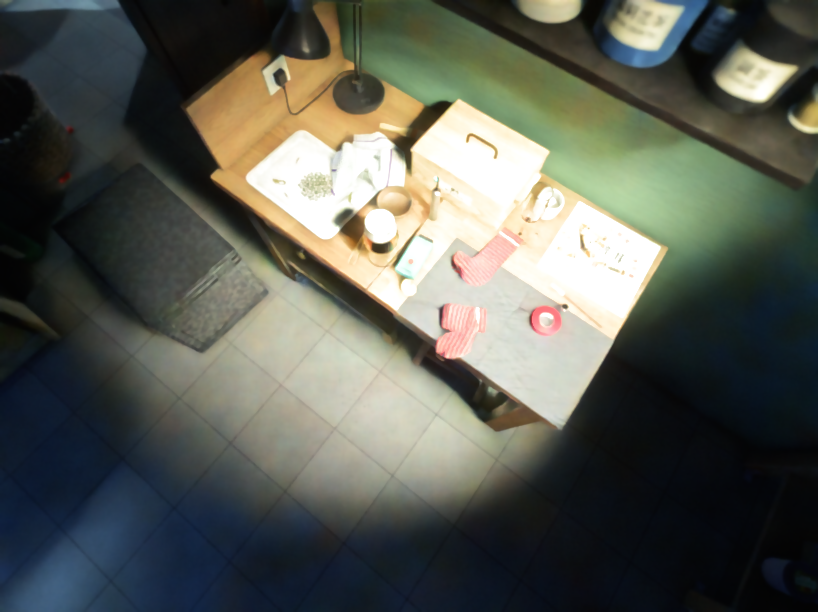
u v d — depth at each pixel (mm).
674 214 1088
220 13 1429
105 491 1640
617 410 1769
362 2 1119
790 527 1444
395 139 1304
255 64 1120
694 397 1705
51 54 2433
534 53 722
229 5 1360
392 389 1790
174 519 1609
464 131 1152
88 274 1958
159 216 1586
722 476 1684
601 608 1524
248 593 1528
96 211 1591
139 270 1508
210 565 1557
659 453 1712
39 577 1540
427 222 1202
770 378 1341
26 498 1629
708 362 1473
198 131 1106
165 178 2147
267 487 1651
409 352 1846
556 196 1197
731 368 1421
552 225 1204
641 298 1432
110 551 1570
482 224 1202
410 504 1636
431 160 1118
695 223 1069
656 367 1709
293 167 1260
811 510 1464
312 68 1302
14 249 1863
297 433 1723
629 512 1635
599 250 1178
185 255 1531
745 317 1208
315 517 1616
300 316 1898
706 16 659
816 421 1364
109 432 1716
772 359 1271
